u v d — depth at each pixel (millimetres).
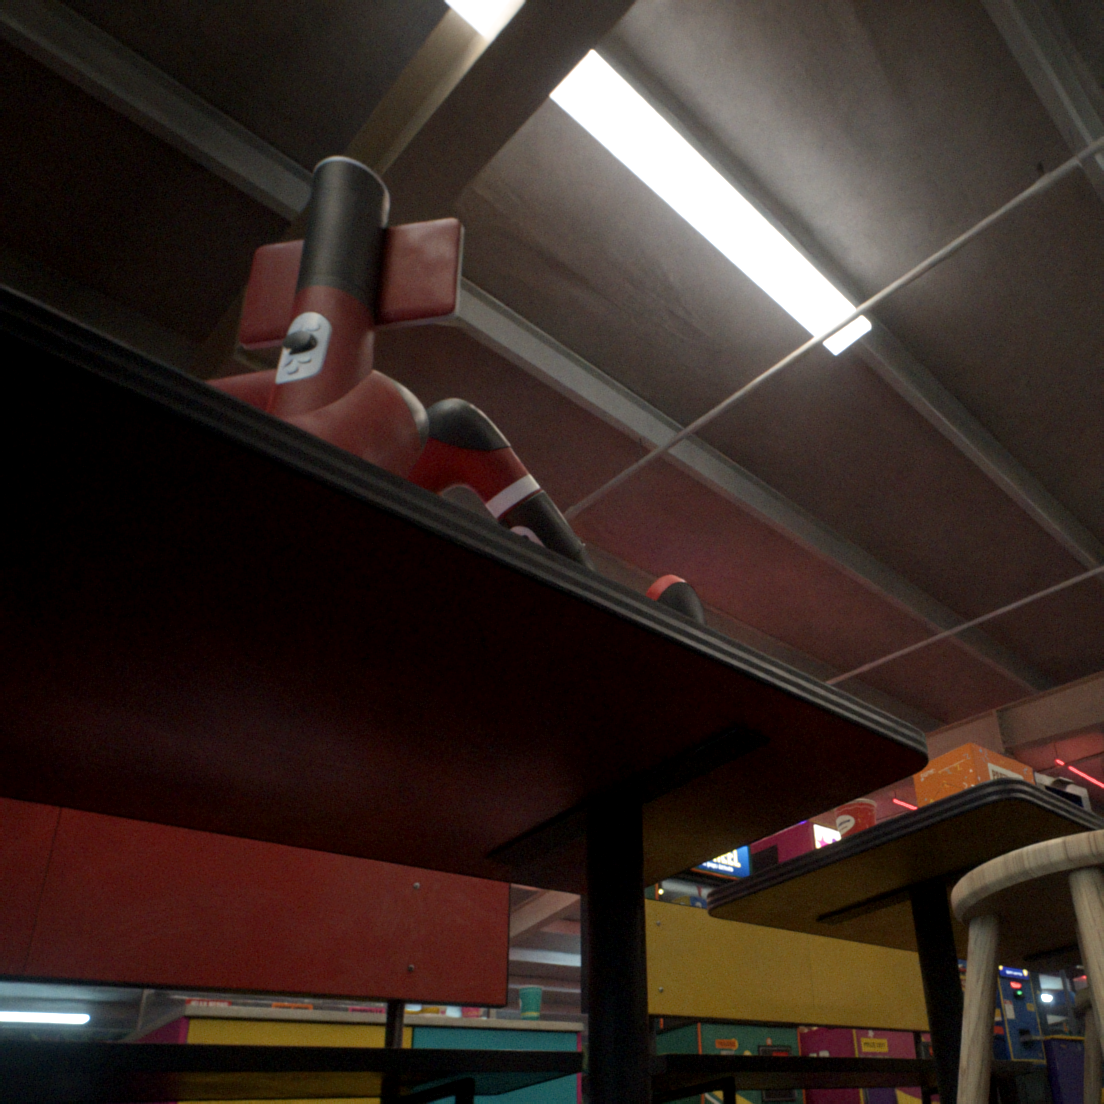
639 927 1234
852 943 2848
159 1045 1208
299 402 934
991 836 1675
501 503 1489
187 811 1178
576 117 3744
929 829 1598
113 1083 1242
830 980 2707
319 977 1620
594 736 1134
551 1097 3364
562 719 1085
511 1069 1578
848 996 2748
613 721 1105
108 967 1393
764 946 2535
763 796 1372
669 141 3874
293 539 757
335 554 780
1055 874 903
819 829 4866
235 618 840
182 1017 2572
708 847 1540
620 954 1201
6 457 647
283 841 1300
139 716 966
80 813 1429
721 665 1019
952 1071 1732
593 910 1229
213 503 711
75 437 640
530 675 990
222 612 830
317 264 1032
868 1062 2329
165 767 1069
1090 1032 1759
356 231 1070
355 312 1029
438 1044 3105
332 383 964
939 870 1825
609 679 1017
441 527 777
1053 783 1856
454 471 1465
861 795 1415
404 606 855
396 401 1024
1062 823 1659
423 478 1457
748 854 4831
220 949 1516
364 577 811
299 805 1203
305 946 1619
